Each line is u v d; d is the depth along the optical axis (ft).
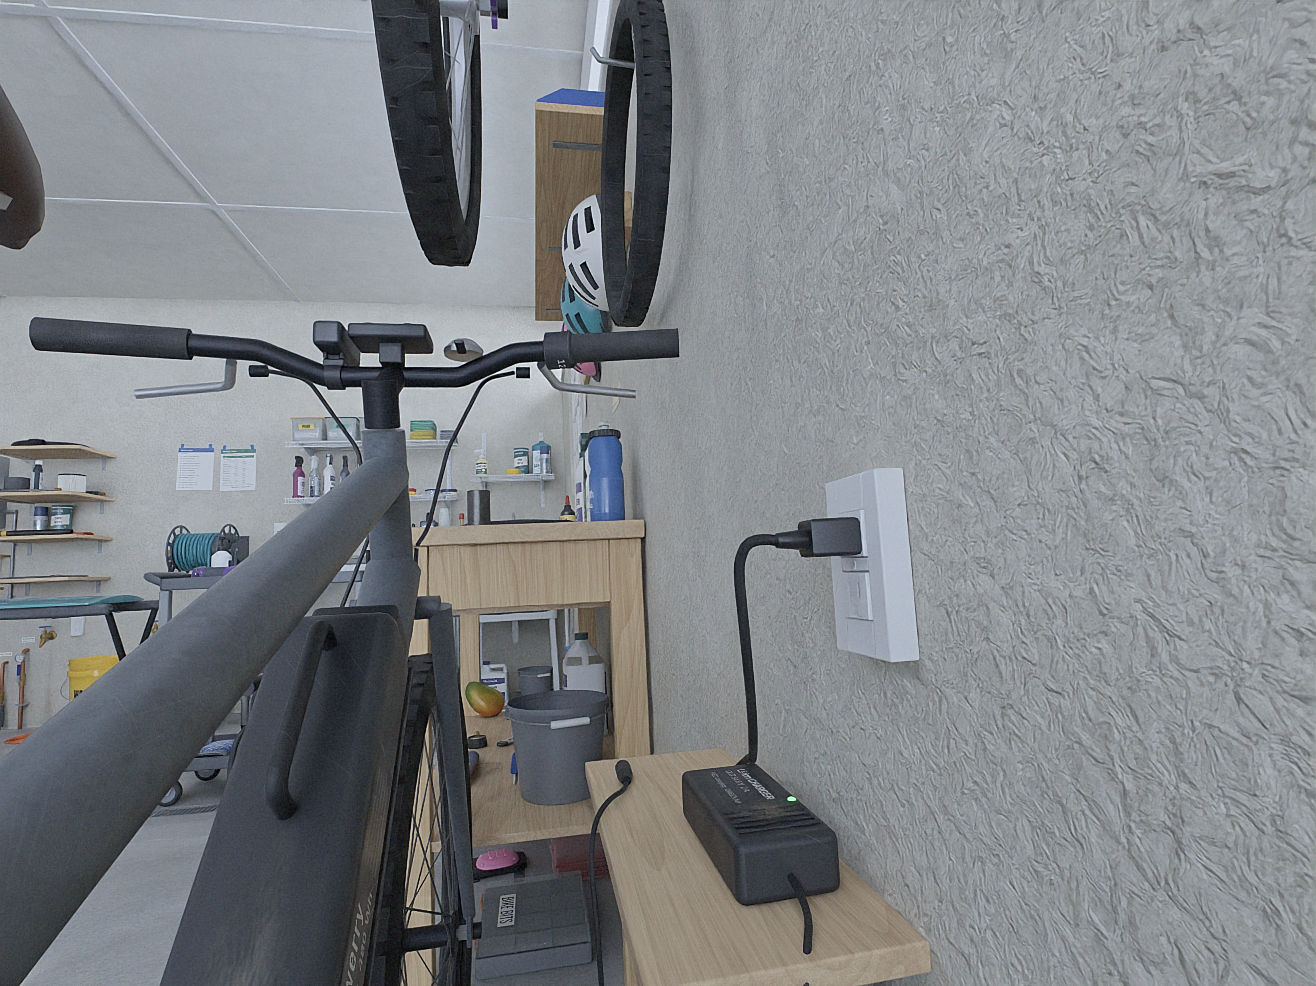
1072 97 0.868
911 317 1.259
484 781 5.039
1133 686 0.802
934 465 1.199
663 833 1.817
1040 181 0.929
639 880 1.547
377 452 2.105
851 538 1.323
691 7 2.827
